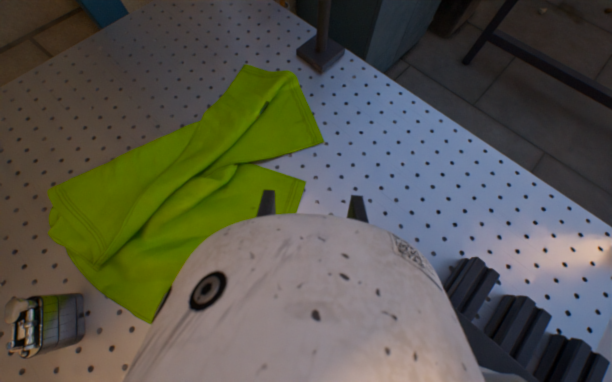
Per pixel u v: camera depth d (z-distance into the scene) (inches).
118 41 16.73
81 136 14.13
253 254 2.04
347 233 2.25
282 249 2.04
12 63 24.77
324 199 12.98
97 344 10.58
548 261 12.01
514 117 55.93
